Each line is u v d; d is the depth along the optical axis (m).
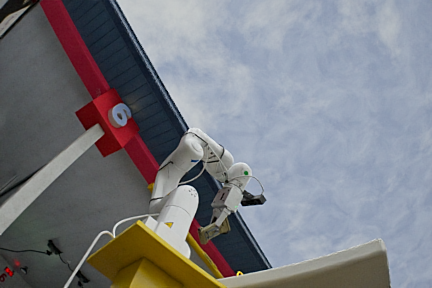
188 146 0.853
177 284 0.486
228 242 4.359
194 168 3.808
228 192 0.953
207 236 0.889
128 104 3.537
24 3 1.084
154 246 0.455
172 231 0.549
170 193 0.714
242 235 4.209
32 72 3.706
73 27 3.114
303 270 0.495
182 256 0.464
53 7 2.969
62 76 3.650
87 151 4.181
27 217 5.476
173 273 0.483
